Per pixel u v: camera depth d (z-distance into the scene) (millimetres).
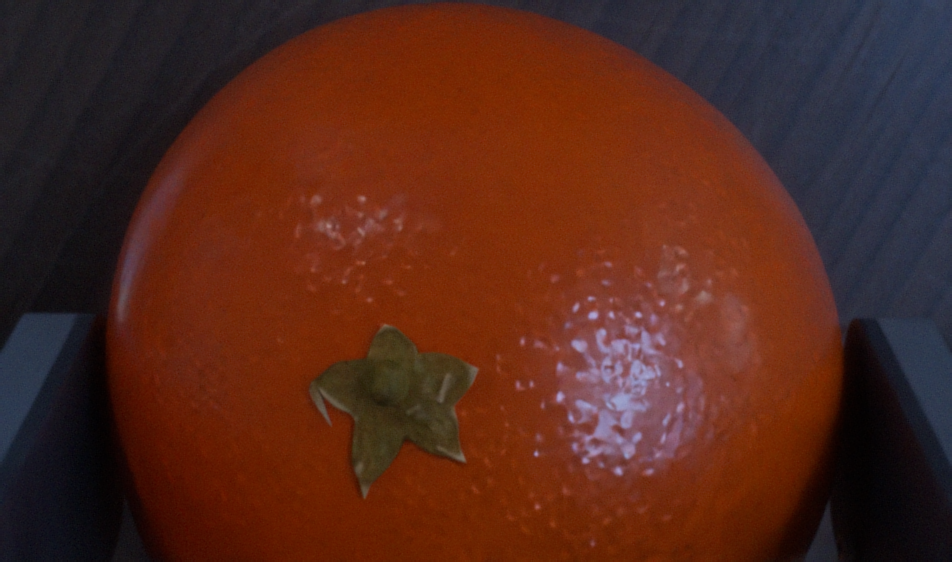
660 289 117
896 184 175
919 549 119
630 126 123
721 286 119
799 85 174
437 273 116
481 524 115
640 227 118
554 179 118
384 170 119
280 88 128
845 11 173
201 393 121
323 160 121
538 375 115
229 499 121
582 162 119
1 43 173
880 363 131
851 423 141
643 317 116
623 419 115
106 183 175
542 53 127
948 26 173
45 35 173
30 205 175
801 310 126
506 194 118
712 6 173
